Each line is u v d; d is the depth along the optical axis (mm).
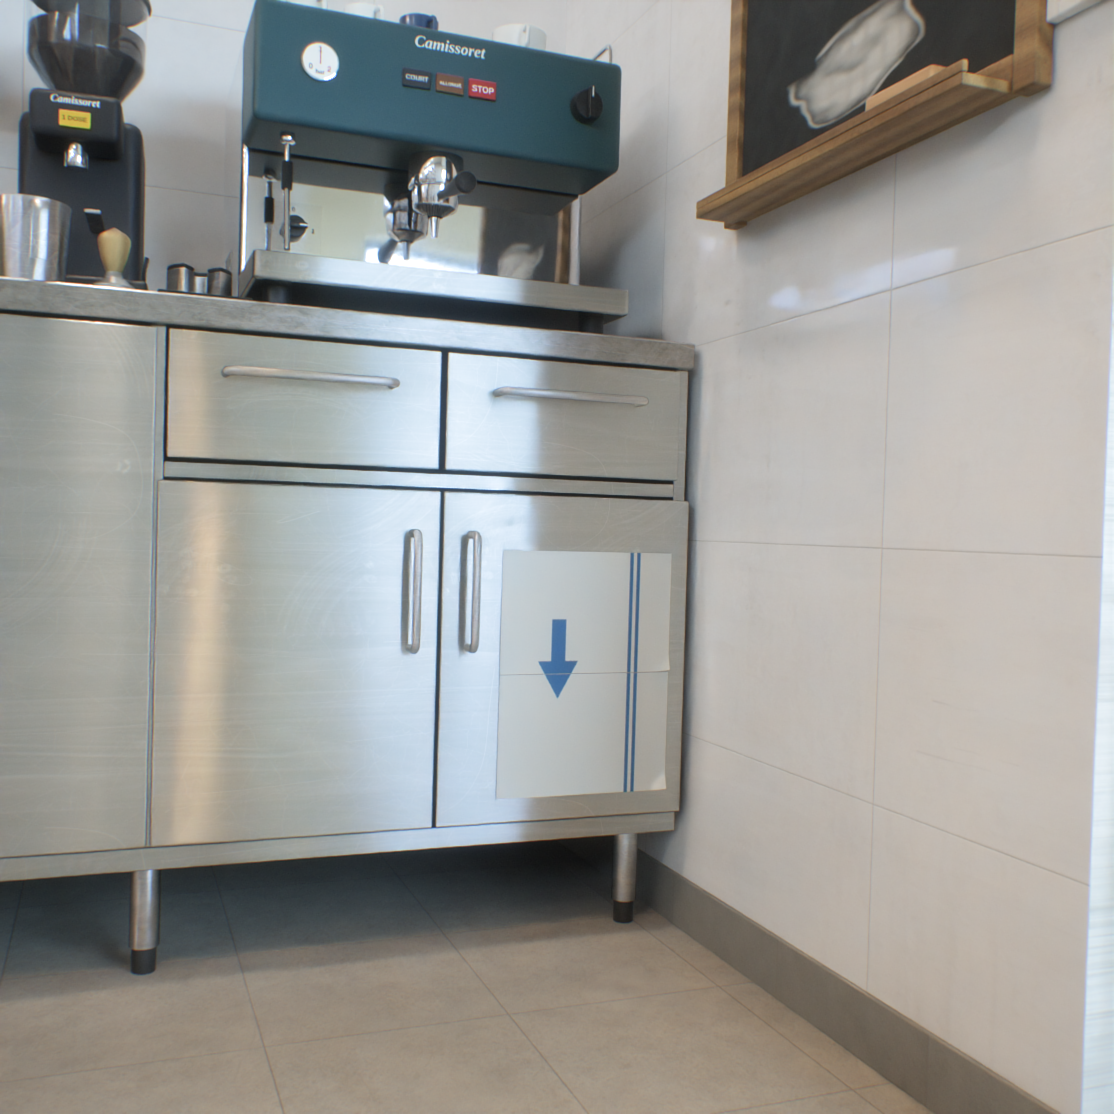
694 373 1787
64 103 1597
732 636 1663
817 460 1472
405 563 1601
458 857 2133
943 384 1252
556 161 1767
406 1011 1452
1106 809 1058
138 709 1480
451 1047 1355
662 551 1744
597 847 2082
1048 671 1105
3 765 1426
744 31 1629
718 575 1705
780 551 1549
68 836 1455
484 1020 1432
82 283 1579
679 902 1783
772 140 1561
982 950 1181
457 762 1637
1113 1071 1071
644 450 1728
